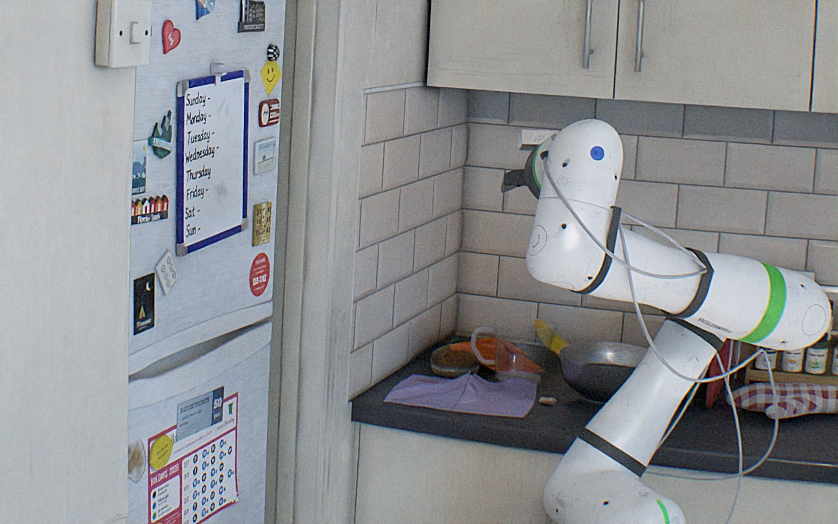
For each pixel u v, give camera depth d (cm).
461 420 241.4
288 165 238.9
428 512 245.4
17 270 152.7
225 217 216.0
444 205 293.6
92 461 167.7
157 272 197.1
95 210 167.7
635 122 290.8
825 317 190.3
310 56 237.0
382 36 254.2
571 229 176.2
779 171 278.0
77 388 164.6
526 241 299.9
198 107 206.4
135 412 192.8
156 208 195.8
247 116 220.8
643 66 257.2
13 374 152.0
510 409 247.7
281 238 239.3
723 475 223.6
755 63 248.6
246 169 221.3
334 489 243.7
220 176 213.9
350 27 240.1
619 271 177.7
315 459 237.0
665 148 288.0
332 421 241.3
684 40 254.1
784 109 246.2
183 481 206.6
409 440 247.2
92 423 167.7
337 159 237.3
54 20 158.1
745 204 280.8
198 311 209.9
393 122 262.6
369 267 255.1
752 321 185.7
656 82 256.2
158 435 199.1
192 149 205.2
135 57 169.2
